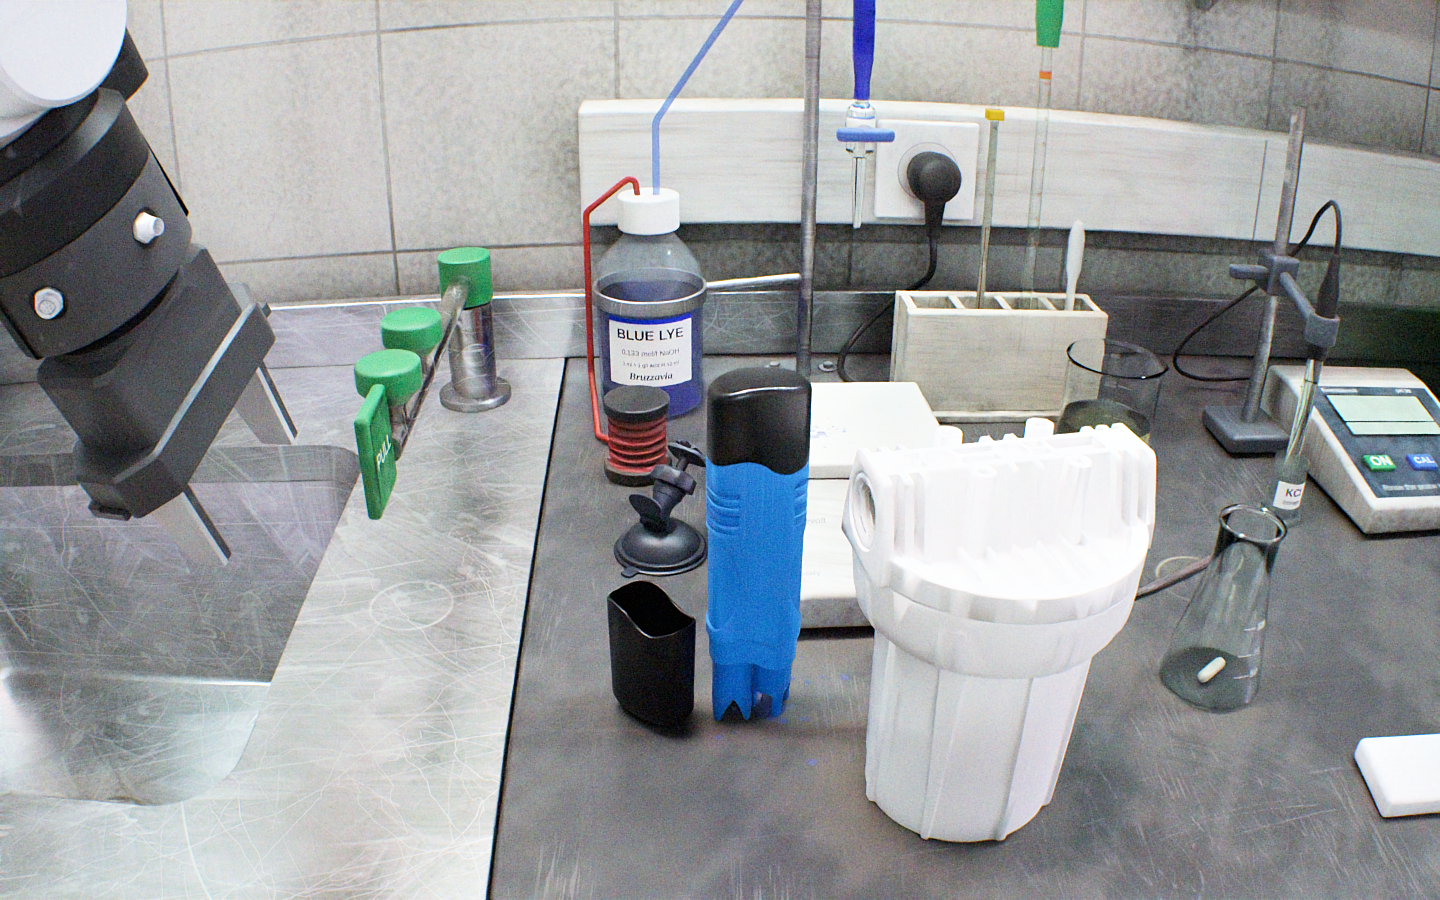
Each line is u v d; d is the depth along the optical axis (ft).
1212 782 1.691
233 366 1.475
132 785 2.695
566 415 2.919
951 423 2.886
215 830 1.590
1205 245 3.237
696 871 1.569
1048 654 1.372
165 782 2.720
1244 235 3.046
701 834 1.637
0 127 0.997
